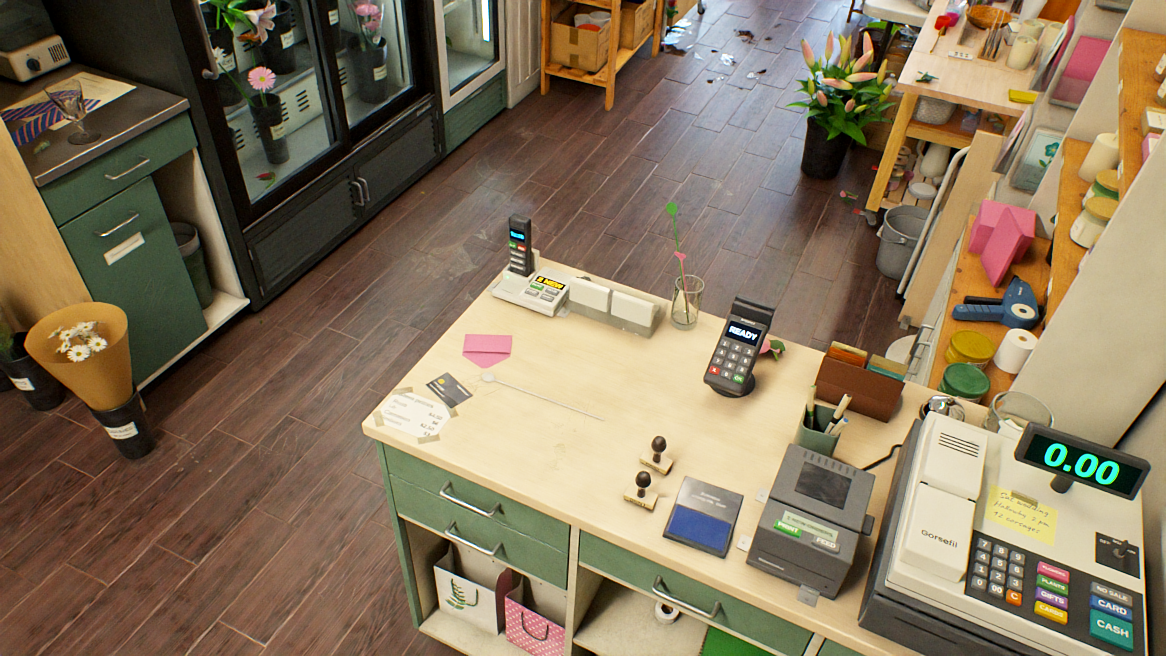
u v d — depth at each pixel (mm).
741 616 1405
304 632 2185
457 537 1625
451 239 3486
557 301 1765
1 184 2147
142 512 2432
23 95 2403
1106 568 1210
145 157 2370
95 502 2450
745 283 3363
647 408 1595
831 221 3722
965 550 1180
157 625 2181
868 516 1305
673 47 5019
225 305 2960
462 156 3980
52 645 2132
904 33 4544
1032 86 2259
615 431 1548
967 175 2754
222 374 2852
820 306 3277
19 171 2071
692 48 5026
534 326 1753
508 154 4015
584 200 3752
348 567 2330
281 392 2803
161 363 2713
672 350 1719
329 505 2479
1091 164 1930
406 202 3671
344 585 2289
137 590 2252
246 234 2868
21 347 2632
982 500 1289
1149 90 1672
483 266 3362
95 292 2393
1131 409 1569
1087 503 1295
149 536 2375
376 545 2386
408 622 2218
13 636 2145
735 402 1618
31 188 2113
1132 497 1235
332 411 2752
